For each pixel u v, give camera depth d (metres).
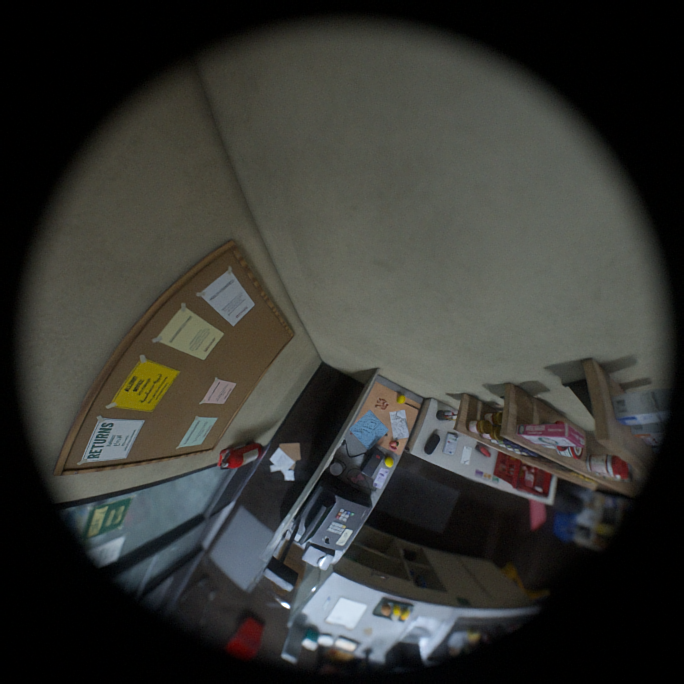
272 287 0.668
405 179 0.169
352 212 0.268
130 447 0.220
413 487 1.254
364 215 0.263
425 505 1.131
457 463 0.717
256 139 0.164
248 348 0.686
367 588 0.356
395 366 0.851
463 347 0.421
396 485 1.283
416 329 0.491
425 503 1.143
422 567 0.570
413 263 0.304
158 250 0.208
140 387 0.255
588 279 0.087
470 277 0.248
